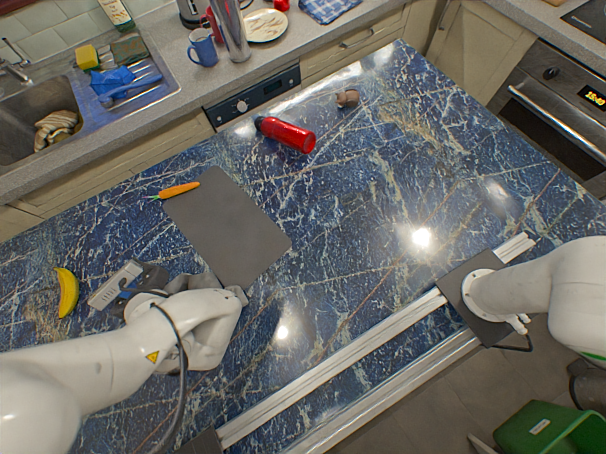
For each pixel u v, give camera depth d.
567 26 0.901
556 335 0.366
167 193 0.842
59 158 0.899
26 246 0.850
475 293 0.604
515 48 1.062
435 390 1.320
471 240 0.726
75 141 0.919
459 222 0.747
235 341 0.688
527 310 0.490
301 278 0.731
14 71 1.009
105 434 0.639
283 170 0.865
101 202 0.886
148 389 0.666
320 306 0.700
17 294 0.793
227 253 0.775
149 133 1.004
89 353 0.279
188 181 0.884
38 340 0.737
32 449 0.186
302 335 0.678
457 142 0.842
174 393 0.657
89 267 0.803
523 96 1.038
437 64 1.408
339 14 1.025
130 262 0.447
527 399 1.275
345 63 1.237
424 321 0.663
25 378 0.206
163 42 1.075
